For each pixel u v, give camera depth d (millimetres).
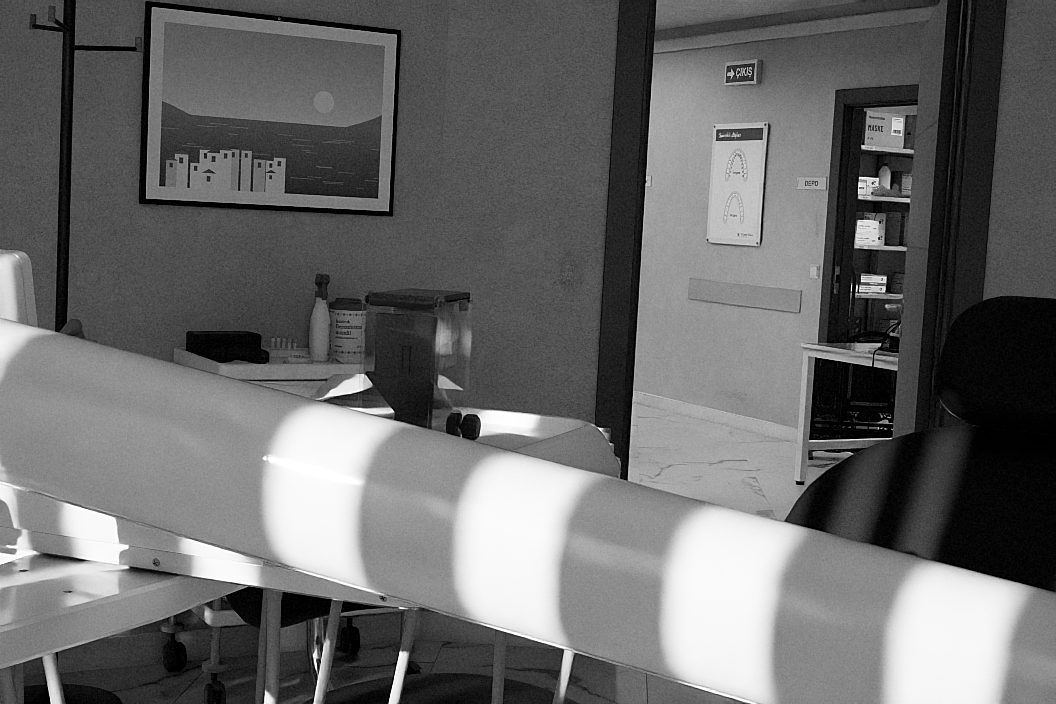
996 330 2115
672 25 10381
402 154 4447
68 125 3685
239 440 846
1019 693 738
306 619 2109
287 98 4244
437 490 817
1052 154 4395
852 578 766
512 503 807
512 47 4468
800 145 9321
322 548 836
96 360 885
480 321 4543
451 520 812
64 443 873
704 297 10164
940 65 4601
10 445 884
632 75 4435
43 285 4002
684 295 10387
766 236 9608
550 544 798
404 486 821
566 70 4464
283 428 845
